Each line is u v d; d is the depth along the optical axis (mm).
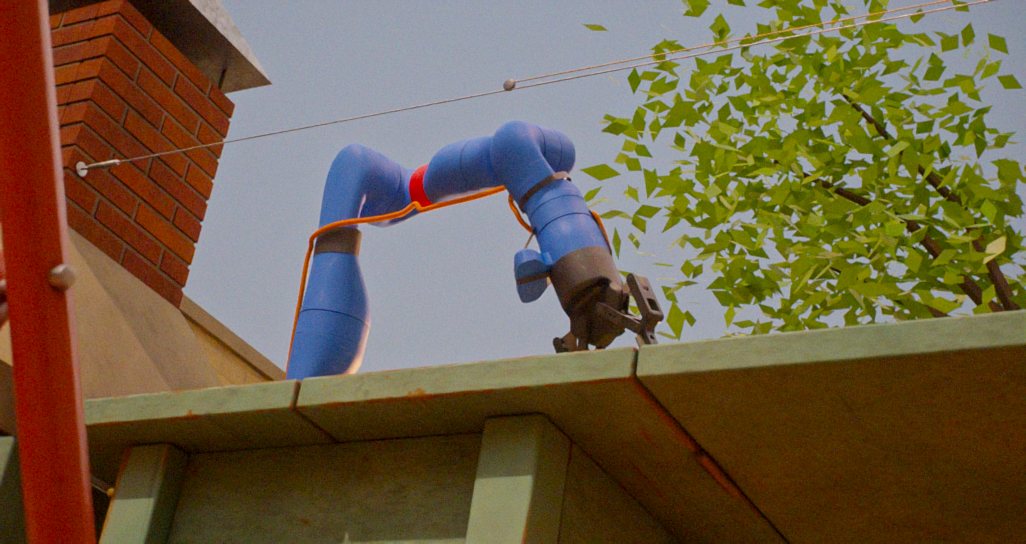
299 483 1024
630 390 898
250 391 1015
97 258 3920
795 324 5802
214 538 1034
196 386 4019
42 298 497
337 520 995
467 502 956
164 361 3930
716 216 6414
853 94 5748
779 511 1025
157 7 4345
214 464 1066
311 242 2094
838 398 868
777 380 860
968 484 944
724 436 934
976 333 803
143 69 4194
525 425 940
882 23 7147
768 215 5828
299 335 2031
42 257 499
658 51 6917
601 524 990
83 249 3876
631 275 1752
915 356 814
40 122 506
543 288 1840
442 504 964
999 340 795
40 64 510
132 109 4141
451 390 940
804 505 1010
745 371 856
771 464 960
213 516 1044
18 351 496
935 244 6903
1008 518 980
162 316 4077
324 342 2012
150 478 1059
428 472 981
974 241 6860
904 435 897
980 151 6916
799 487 985
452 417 967
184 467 1077
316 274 2059
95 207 3975
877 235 6152
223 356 5039
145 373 3793
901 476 948
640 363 888
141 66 4193
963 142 7401
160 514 1051
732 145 7068
